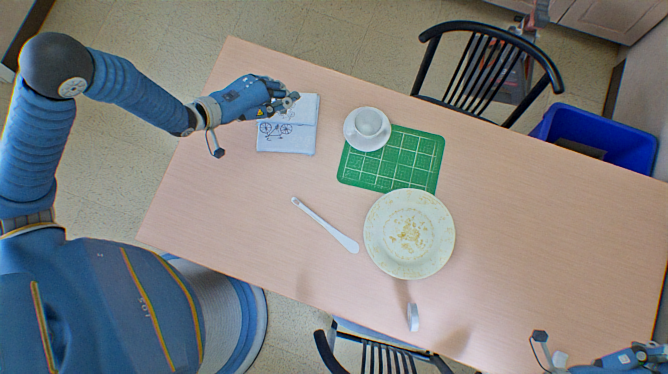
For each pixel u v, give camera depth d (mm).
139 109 1027
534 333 969
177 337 1335
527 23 1993
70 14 2438
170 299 1374
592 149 1901
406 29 2433
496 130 1549
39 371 798
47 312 990
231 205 1488
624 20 2125
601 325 1417
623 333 1412
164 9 2448
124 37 2412
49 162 958
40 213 1087
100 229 2197
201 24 2431
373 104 1566
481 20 2448
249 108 1322
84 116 2317
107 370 1021
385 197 1472
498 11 2460
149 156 2275
